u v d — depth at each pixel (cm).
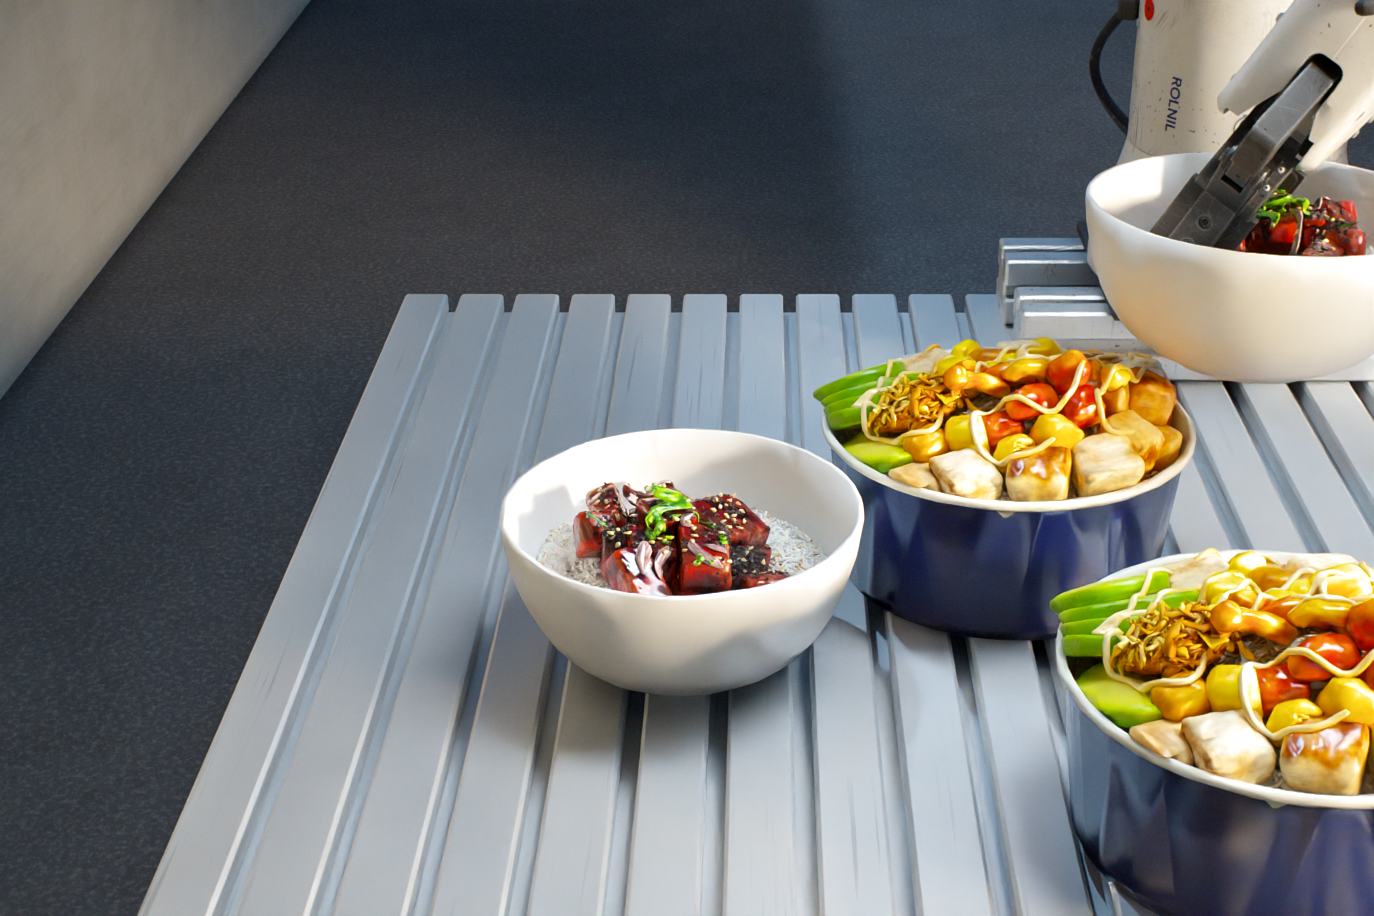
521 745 78.1
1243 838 64.4
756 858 71.5
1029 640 84.5
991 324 115.8
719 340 114.2
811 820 75.5
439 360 112.1
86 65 318.8
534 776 78.3
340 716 80.1
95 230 323.0
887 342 113.6
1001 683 81.6
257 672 83.1
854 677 82.1
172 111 368.3
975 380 83.5
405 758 77.4
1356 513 94.3
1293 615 65.8
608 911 70.9
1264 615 65.9
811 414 105.1
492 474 99.3
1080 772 70.0
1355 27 74.4
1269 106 78.6
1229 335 79.3
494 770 76.6
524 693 81.4
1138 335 83.4
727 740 78.4
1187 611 67.4
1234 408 105.1
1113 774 67.3
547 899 69.6
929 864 71.1
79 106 315.2
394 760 77.3
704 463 88.0
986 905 69.0
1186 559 74.6
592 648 77.4
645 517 81.6
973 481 81.1
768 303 119.1
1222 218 79.2
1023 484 80.8
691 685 78.1
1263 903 65.6
